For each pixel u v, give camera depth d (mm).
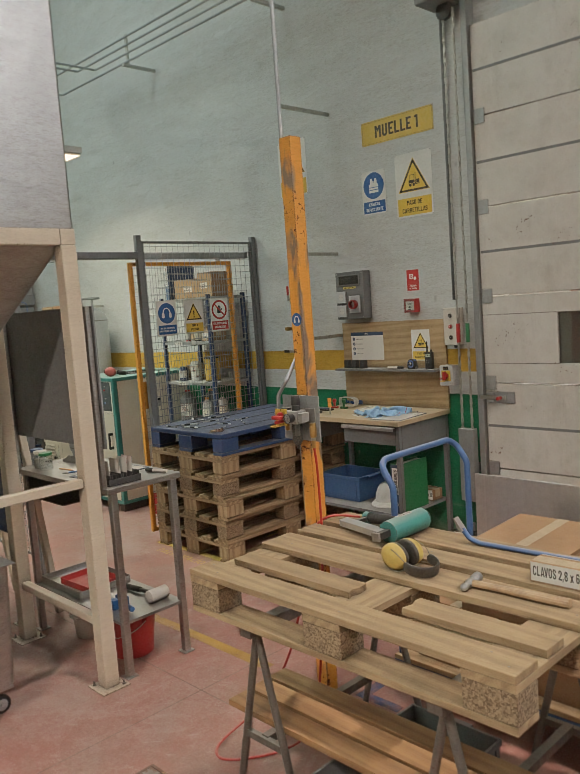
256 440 5354
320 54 5419
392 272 5199
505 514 3460
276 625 2306
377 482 5203
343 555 2536
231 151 6227
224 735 2943
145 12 6825
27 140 3047
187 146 6631
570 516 3233
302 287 2917
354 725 2426
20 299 3248
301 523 5730
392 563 2341
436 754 1924
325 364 5762
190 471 5116
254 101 5962
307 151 5624
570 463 4371
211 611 2456
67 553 5406
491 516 3515
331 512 5684
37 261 3185
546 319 4368
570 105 4116
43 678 3525
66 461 4065
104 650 3347
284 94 5720
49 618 4238
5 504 3031
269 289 6105
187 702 3213
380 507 4908
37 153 3078
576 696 2579
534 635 1849
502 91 4389
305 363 2939
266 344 6212
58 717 3167
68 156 6176
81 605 3706
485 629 1901
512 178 4411
